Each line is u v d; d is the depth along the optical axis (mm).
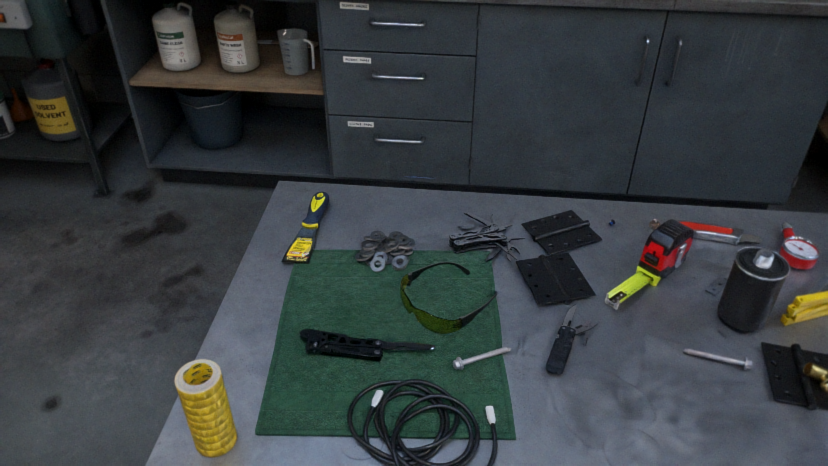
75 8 2492
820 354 1083
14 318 2361
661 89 2445
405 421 973
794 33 2279
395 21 2398
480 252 1277
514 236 1323
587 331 1119
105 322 2346
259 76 2714
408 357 1077
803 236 1323
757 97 2426
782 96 2414
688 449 953
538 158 2668
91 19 2526
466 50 2435
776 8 2211
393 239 1286
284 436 969
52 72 2811
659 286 1212
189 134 3100
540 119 2566
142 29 2767
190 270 2556
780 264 1073
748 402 1015
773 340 1112
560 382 1044
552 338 1115
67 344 2267
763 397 1022
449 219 1365
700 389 1034
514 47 2409
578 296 1177
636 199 2816
